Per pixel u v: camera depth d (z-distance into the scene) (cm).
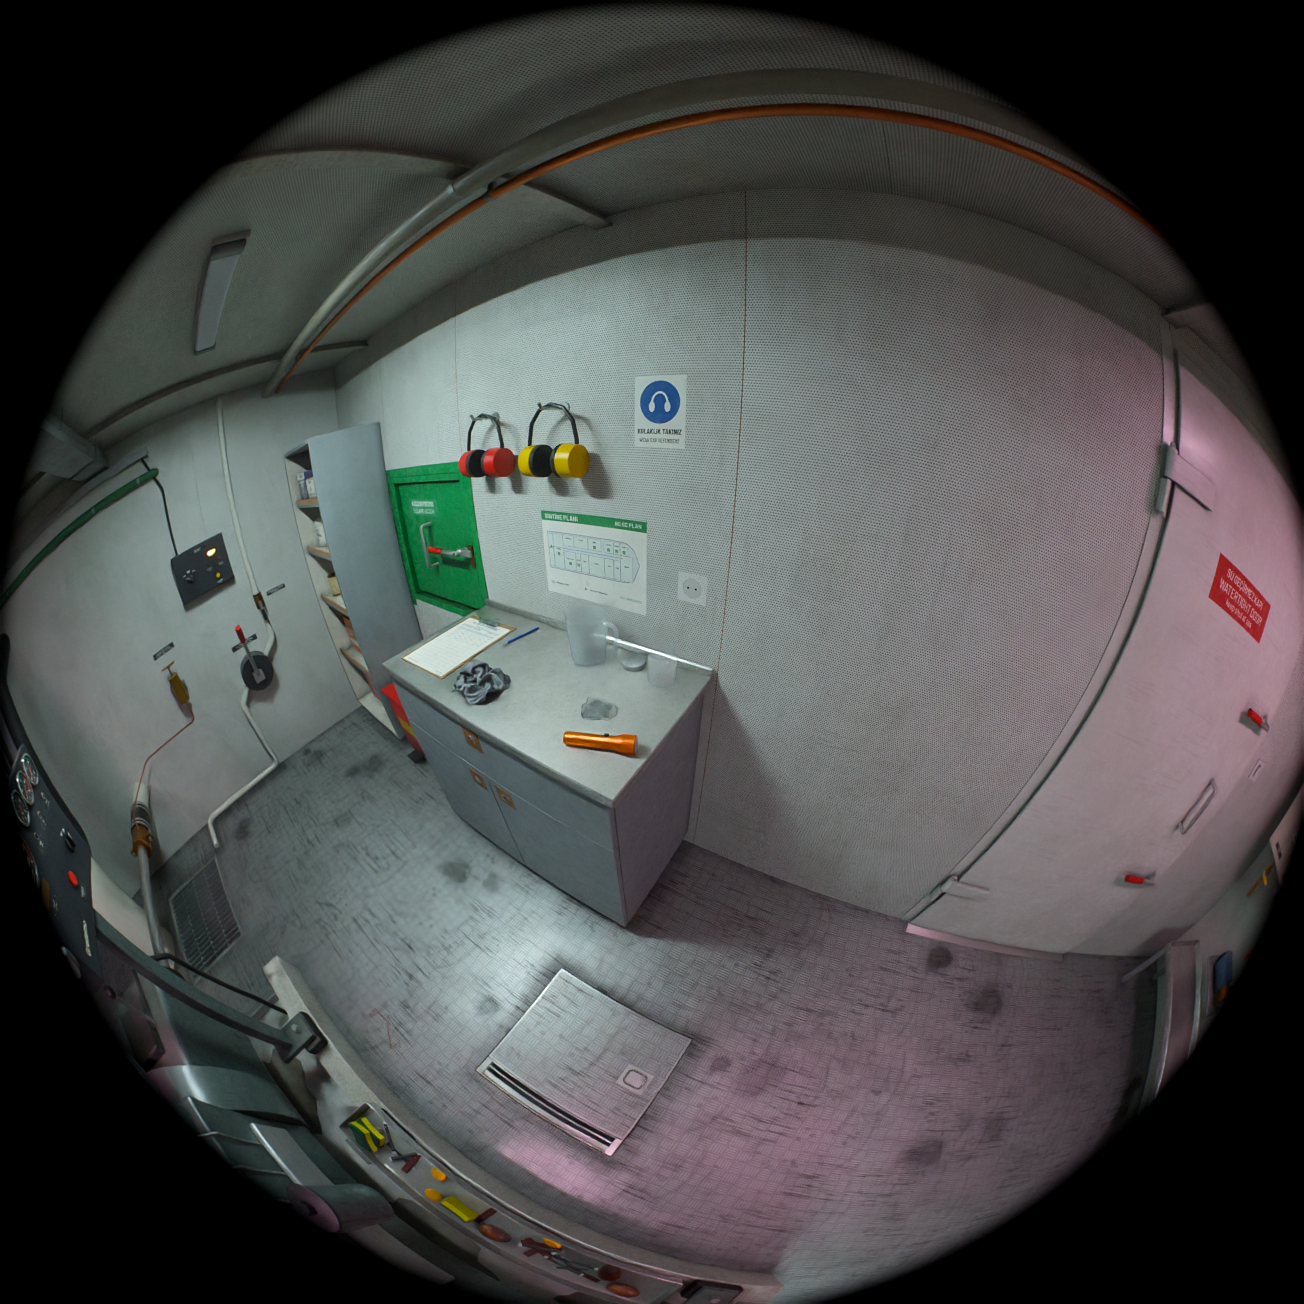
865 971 102.3
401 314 94.4
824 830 114.9
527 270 70.4
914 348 48.1
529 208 46.7
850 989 97.6
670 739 97.5
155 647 85.8
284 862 118.0
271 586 145.4
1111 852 58.1
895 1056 72.0
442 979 97.3
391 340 103.1
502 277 73.9
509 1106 63.2
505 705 94.7
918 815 94.3
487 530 125.0
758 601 90.9
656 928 123.0
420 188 27.5
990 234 24.4
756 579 88.5
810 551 79.1
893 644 78.7
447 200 29.6
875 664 83.0
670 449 82.7
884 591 74.7
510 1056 78.7
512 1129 56.1
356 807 153.4
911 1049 72.5
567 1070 77.4
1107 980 54.3
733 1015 95.0
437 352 97.1
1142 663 42.9
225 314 30.6
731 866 144.7
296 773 163.2
